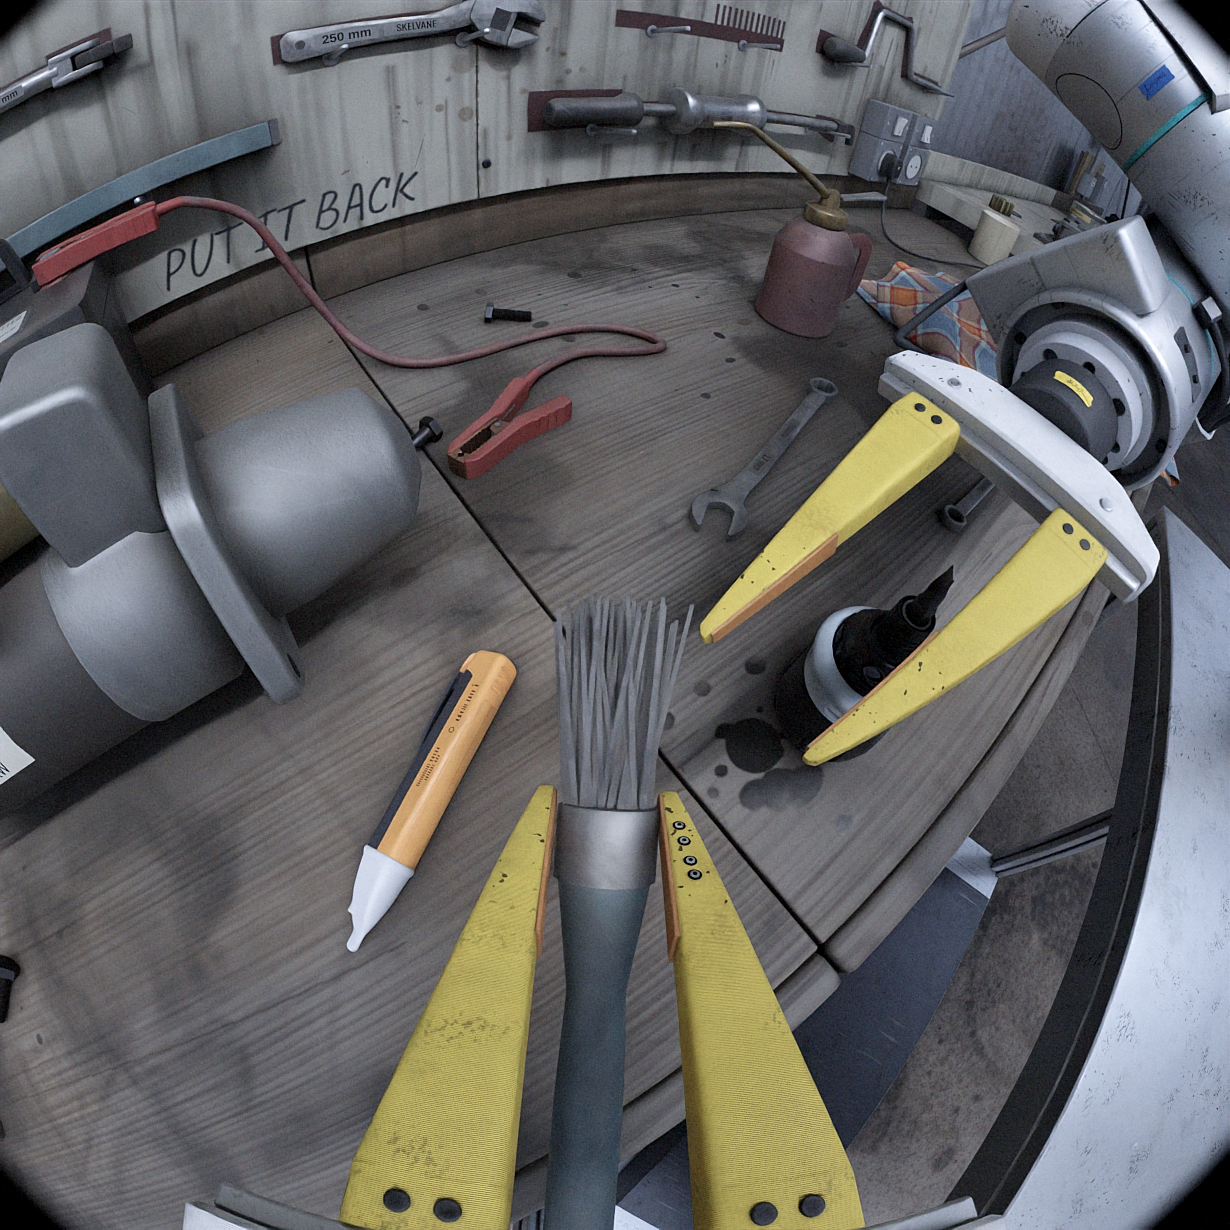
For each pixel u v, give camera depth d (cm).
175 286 36.9
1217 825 23.3
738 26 44.9
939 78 64.6
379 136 38.5
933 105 70.1
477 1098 7.4
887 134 66.3
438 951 21.6
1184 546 39.3
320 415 20.6
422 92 37.1
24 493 11.5
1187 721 28.0
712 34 44.8
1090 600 36.3
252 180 34.6
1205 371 14.6
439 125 40.9
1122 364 15.4
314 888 22.3
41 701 14.3
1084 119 14.0
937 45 57.5
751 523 36.5
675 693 29.5
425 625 30.5
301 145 34.9
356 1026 19.1
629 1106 18.5
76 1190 9.4
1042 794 120.4
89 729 16.3
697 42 45.2
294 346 44.9
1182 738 27.2
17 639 13.4
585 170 53.9
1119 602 49.9
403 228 48.8
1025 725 29.8
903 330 21.9
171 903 20.5
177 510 15.1
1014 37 13.1
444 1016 9.0
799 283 46.8
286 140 33.6
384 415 22.3
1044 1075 18.4
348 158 38.6
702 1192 6.1
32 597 13.8
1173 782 25.3
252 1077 16.7
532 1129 17.4
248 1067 16.9
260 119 30.6
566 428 40.1
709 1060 8.4
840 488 18.5
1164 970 18.4
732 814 26.2
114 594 15.2
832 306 48.6
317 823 24.0
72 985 16.5
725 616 17.7
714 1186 5.9
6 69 11.8
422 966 21.1
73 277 22.3
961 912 82.1
